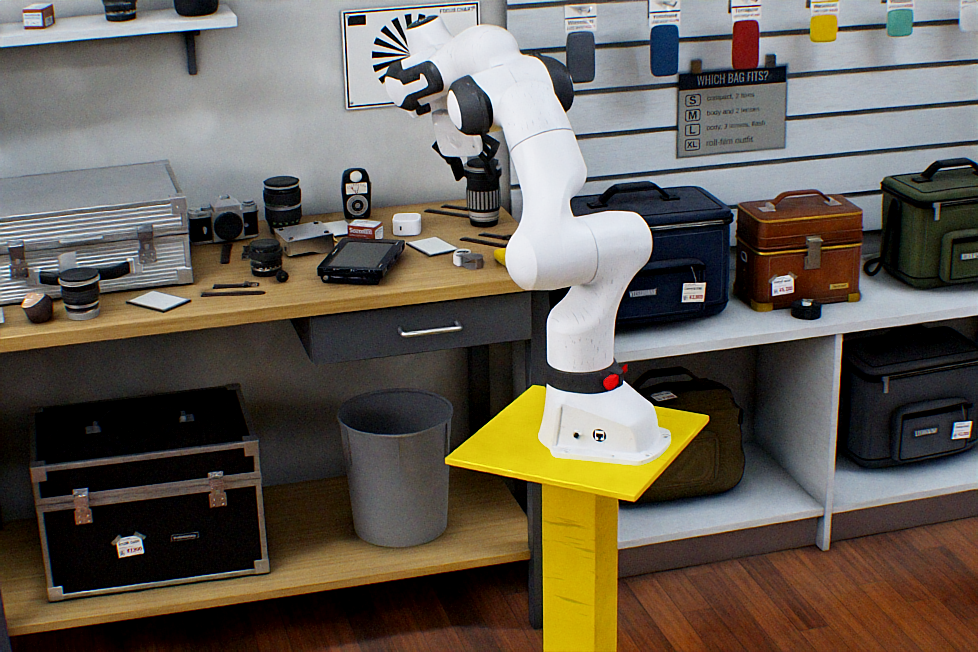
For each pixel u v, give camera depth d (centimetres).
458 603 360.5
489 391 378.5
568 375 274.4
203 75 343.4
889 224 375.2
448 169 364.7
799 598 358.0
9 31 319.2
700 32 366.9
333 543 349.8
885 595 357.8
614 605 297.2
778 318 360.8
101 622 324.4
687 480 372.6
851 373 387.3
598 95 365.5
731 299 372.6
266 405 372.0
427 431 338.0
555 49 360.2
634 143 371.6
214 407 343.3
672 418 290.0
